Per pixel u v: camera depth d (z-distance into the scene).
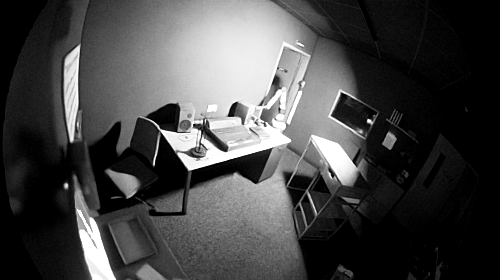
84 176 0.537
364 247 2.124
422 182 2.038
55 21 0.137
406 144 2.366
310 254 1.925
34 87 0.124
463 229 0.542
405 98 2.259
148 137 1.689
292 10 2.199
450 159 1.544
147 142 1.700
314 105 3.642
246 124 2.763
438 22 0.371
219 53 2.096
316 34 3.161
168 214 1.916
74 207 0.348
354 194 1.754
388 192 2.356
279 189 2.894
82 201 0.474
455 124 1.467
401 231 2.320
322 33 2.911
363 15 1.209
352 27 1.761
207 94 2.333
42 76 0.155
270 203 2.566
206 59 2.028
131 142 1.742
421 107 2.041
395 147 2.538
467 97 0.641
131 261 0.752
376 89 2.649
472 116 0.718
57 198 0.208
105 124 1.573
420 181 2.071
